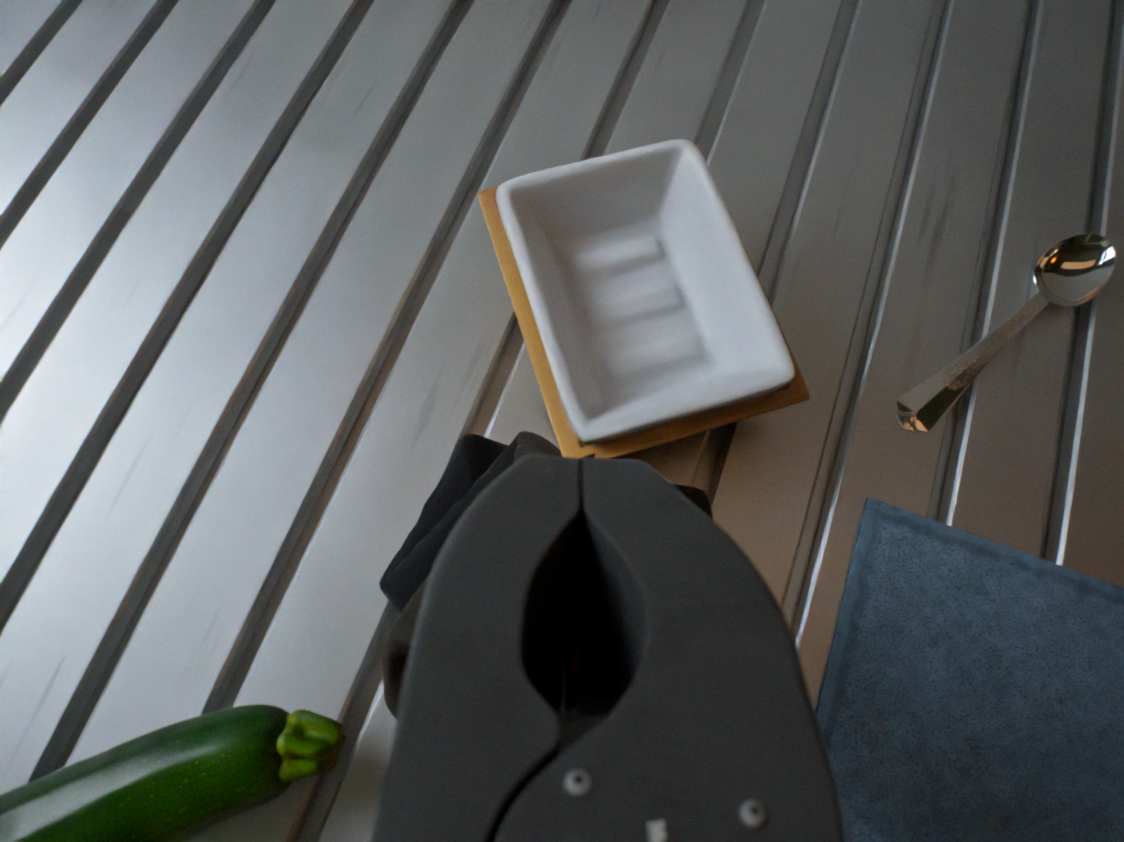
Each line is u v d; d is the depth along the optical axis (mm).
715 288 305
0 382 319
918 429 325
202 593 293
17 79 379
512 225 295
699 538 147
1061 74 396
